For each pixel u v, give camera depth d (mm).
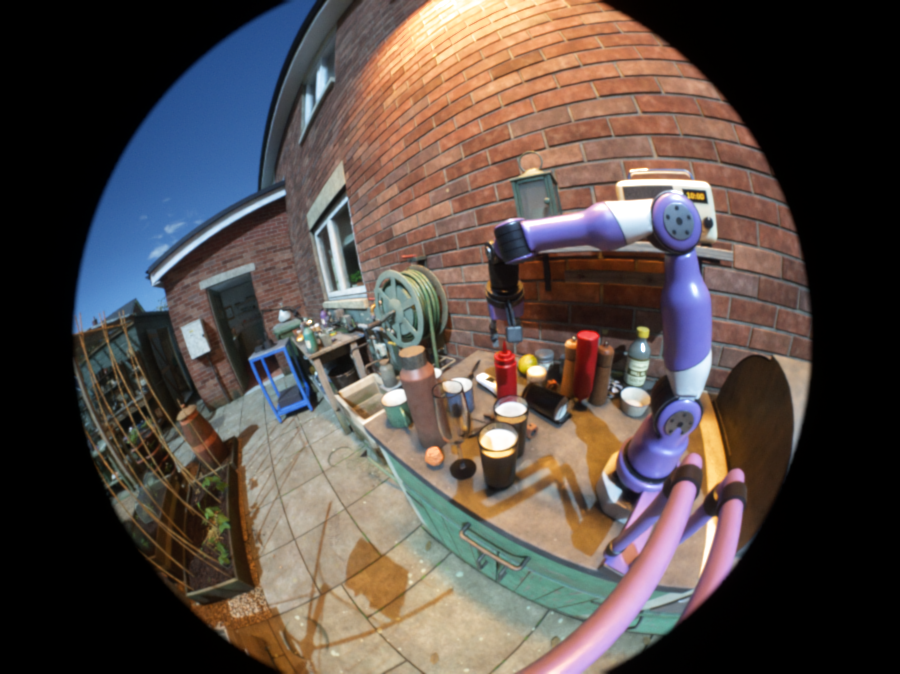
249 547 636
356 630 339
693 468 57
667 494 75
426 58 488
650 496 166
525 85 383
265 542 723
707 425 252
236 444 1613
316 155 1534
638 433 232
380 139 919
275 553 671
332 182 1449
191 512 568
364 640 290
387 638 322
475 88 489
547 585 284
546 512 280
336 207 1630
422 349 437
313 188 1792
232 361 2874
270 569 548
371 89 772
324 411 2256
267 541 736
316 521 974
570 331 682
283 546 739
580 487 302
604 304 570
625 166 350
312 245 2295
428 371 435
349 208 1396
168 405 2030
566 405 492
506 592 529
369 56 621
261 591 379
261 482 1227
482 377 688
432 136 720
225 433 1848
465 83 494
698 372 130
